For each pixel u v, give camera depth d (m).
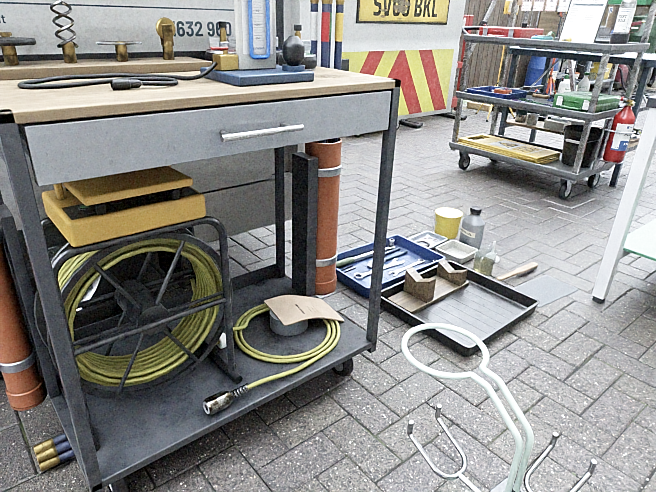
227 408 1.141
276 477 1.152
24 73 0.908
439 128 4.745
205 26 1.303
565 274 2.119
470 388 1.448
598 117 2.705
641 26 7.715
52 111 0.680
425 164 3.591
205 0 1.280
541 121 3.791
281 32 1.371
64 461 1.176
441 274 2.000
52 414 1.305
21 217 0.703
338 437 1.267
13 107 0.673
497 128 4.829
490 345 1.643
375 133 4.453
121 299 1.097
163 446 1.037
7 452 1.192
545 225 2.614
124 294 1.000
